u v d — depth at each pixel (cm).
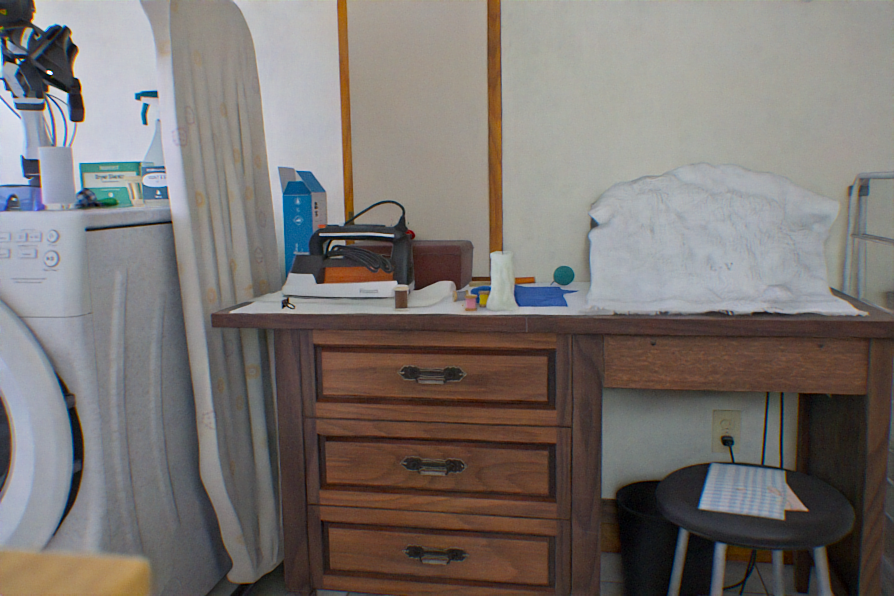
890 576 193.3
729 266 169.1
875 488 146.4
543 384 156.1
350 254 178.6
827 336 142.6
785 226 167.8
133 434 166.3
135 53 228.9
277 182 225.9
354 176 217.6
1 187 160.8
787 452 208.8
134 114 231.5
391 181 215.8
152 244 172.9
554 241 213.0
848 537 160.2
